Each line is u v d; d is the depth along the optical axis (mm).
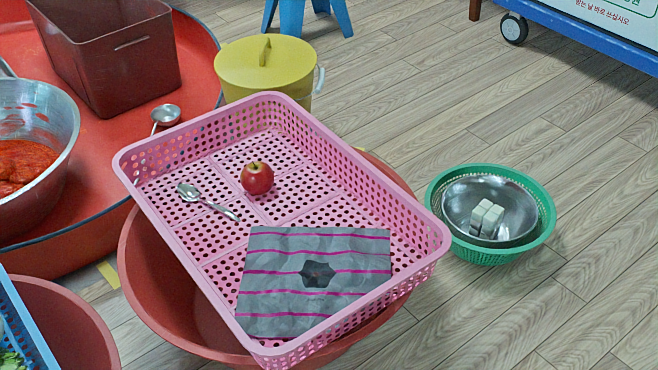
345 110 1737
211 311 1242
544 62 1900
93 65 1599
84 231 1277
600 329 1201
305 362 1028
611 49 1676
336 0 1947
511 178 1396
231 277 1051
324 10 2152
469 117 1703
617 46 1658
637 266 1313
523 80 1830
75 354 1050
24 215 1346
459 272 1310
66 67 1744
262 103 1407
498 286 1282
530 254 1343
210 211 1166
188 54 1964
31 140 1606
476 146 1612
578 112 1712
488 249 1223
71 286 1300
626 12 1630
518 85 1812
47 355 853
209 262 1074
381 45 1989
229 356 944
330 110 1738
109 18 1961
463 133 1653
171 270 1223
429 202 1322
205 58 1922
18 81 1559
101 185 1524
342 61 1923
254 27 2089
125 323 1231
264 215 1155
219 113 1260
